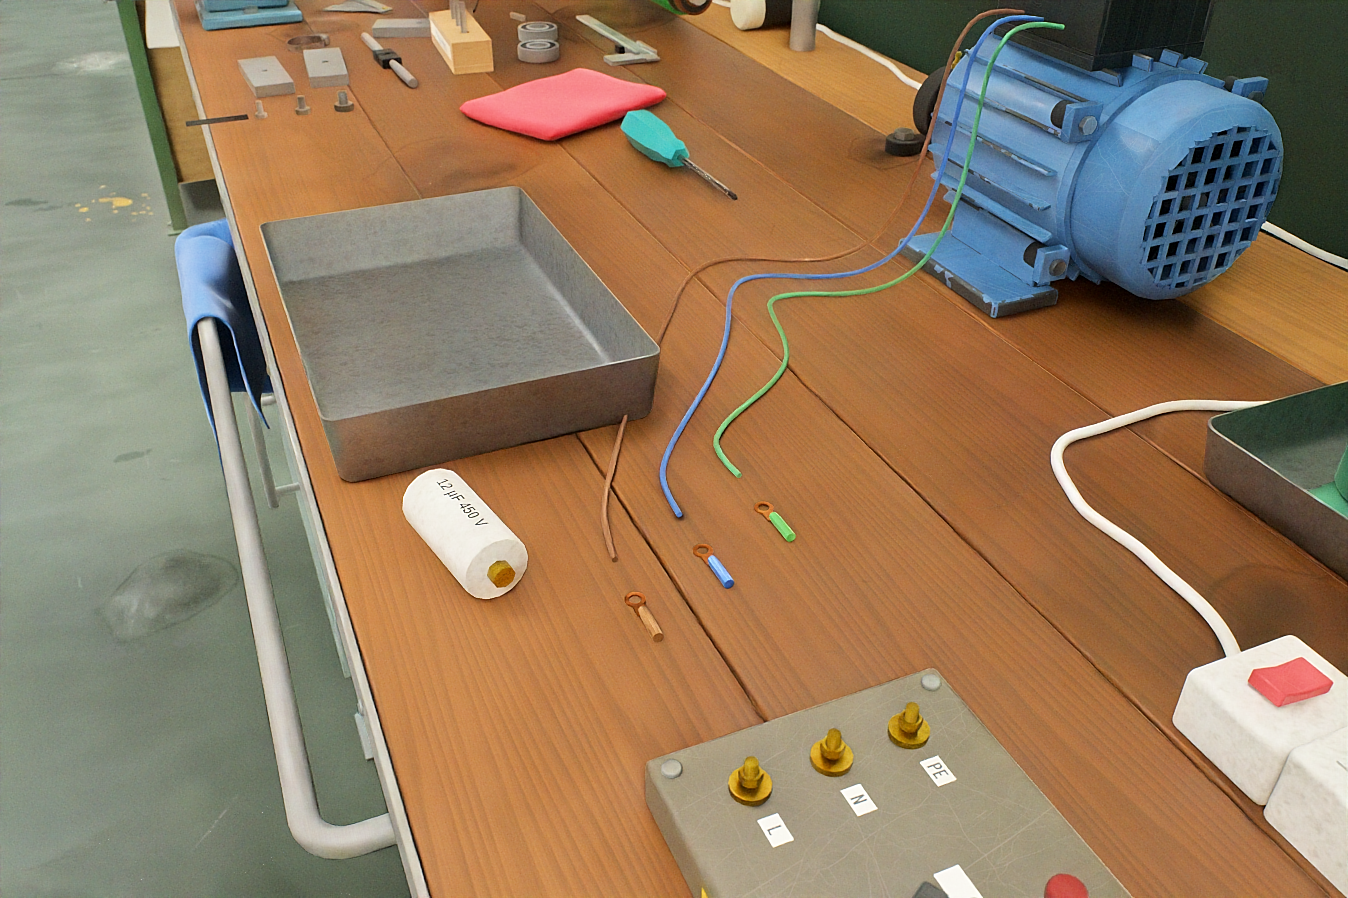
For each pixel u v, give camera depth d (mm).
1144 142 679
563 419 646
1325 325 772
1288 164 898
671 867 418
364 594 542
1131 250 701
